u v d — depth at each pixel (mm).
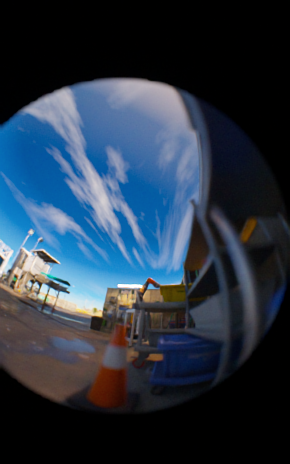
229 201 243
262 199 168
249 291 120
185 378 254
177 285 1135
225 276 291
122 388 219
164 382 277
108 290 6623
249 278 130
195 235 707
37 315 2224
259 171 108
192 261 970
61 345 945
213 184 225
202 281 569
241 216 263
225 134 97
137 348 807
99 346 1363
